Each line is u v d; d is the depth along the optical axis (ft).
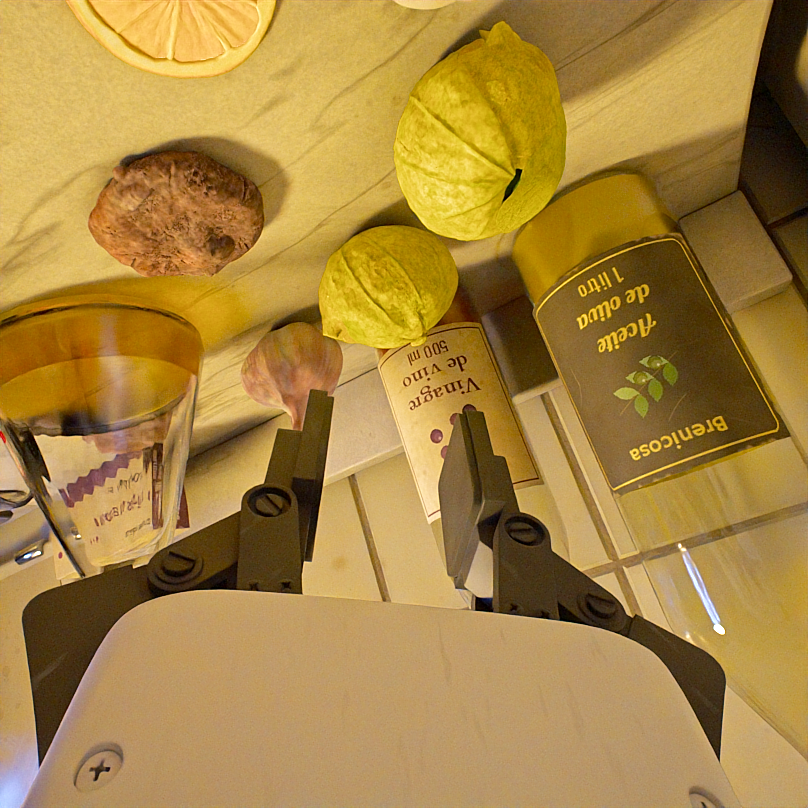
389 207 0.857
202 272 0.796
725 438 0.780
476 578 0.479
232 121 0.643
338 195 0.801
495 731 0.290
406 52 0.628
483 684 0.312
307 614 0.335
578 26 0.664
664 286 0.851
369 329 0.839
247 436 1.504
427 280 0.822
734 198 1.116
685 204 1.111
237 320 1.015
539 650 0.340
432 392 1.005
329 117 0.677
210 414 1.350
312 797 0.252
